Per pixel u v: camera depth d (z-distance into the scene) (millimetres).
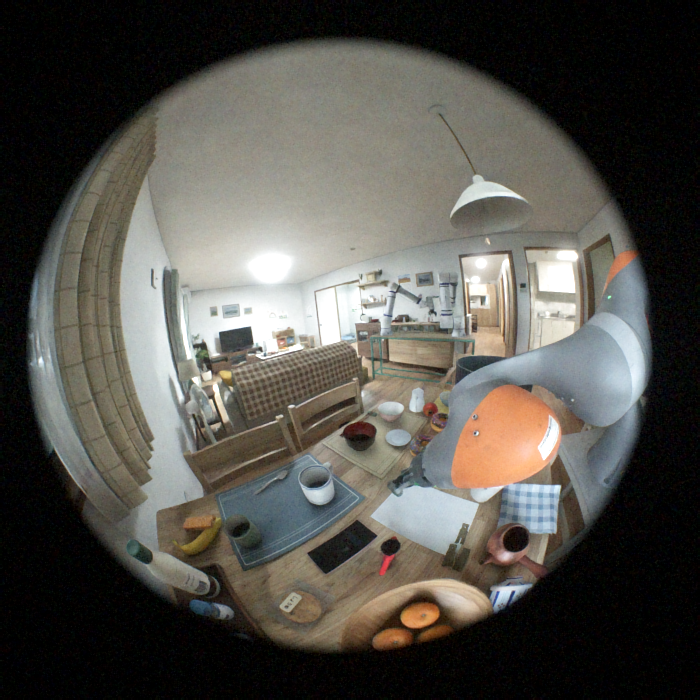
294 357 1840
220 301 4375
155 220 786
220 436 1606
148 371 735
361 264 4054
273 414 1598
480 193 342
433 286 2967
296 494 385
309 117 429
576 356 78
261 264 3061
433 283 2946
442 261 2706
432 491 338
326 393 876
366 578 139
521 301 1848
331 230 2199
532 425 86
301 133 553
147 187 404
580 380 70
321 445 612
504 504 196
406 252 3168
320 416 2033
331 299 5141
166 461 536
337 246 2890
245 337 4778
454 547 158
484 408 140
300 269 4204
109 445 126
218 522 236
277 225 1808
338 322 5134
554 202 535
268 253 2709
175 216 930
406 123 454
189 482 674
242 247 2197
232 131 385
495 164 556
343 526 283
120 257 256
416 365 3389
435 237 2451
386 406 766
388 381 2830
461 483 142
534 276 2839
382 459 502
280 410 1650
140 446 274
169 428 803
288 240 2336
